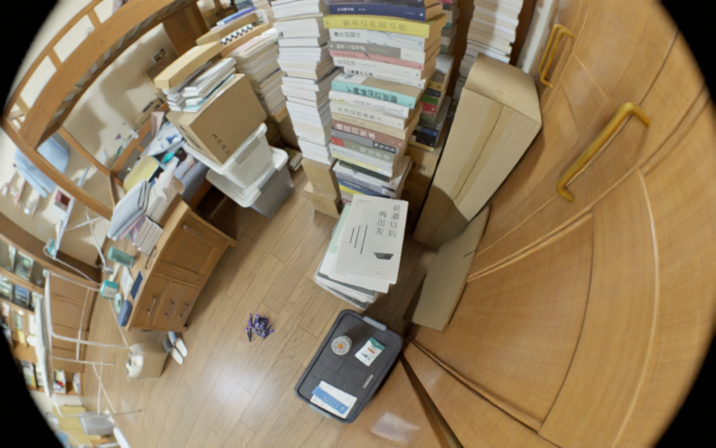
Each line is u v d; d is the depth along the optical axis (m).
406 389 0.422
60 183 0.305
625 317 0.055
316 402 0.613
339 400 0.615
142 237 0.648
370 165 0.635
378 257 0.498
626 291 0.064
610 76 0.096
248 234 1.262
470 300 0.432
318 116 0.619
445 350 0.400
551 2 0.230
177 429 0.640
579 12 0.112
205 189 1.228
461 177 0.580
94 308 1.038
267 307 1.064
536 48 0.430
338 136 0.598
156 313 0.749
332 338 0.725
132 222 0.628
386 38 0.323
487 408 0.148
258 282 1.127
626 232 0.080
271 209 1.318
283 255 1.186
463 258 0.607
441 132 0.709
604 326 0.073
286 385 0.873
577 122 0.190
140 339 0.949
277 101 1.024
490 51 0.434
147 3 0.292
